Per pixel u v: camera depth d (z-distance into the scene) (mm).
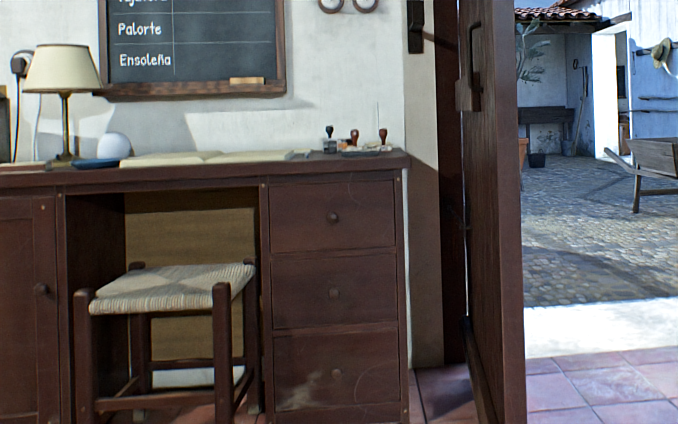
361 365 1722
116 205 1960
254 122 2102
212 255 2067
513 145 1266
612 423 1750
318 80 2133
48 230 1616
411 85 2173
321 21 2134
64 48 1757
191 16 2061
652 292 2931
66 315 1621
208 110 2082
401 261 1739
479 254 1669
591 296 2909
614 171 8212
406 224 2168
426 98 2179
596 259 3586
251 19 2087
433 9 2185
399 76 2167
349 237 1720
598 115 10363
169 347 2047
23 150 2004
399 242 1738
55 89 1716
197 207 2061
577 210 5287
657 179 7245
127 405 1554
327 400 1709
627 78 11860
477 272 1740
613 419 1772
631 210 5187
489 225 1422
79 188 1627
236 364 1882
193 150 2074
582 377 2051
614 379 2029
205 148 2079
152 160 1645
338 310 1715
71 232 1652
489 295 1465
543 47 11639
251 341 1861
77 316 1533
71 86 1738
